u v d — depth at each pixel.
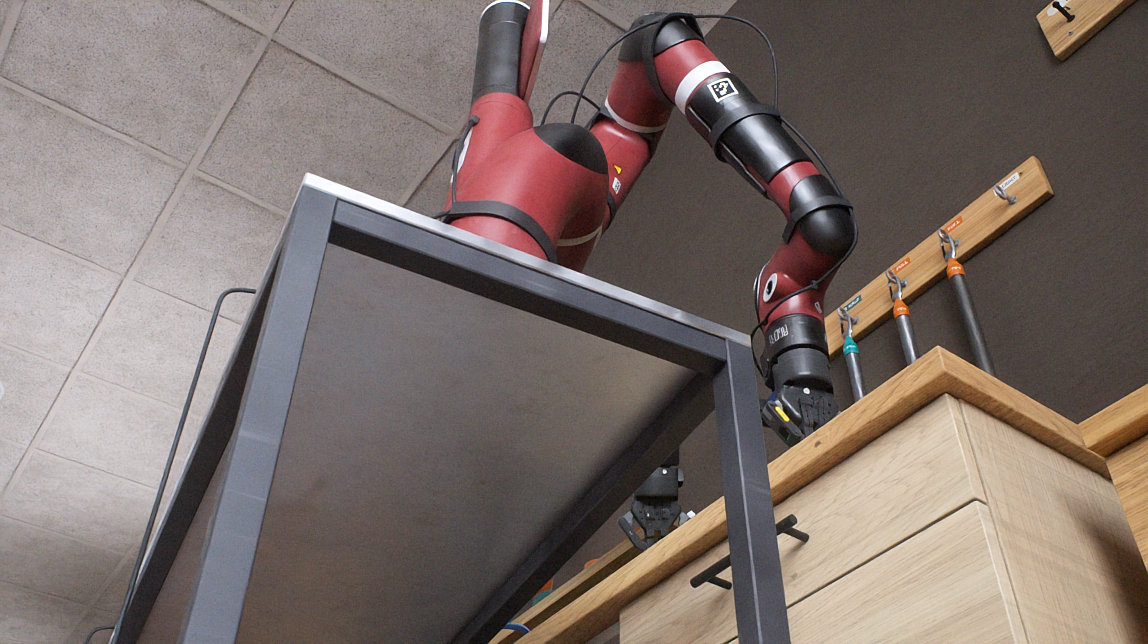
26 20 3.129
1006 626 0.955
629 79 1.656
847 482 1.193
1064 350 1.651
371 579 1.432
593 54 3.207
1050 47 1.938
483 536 1.355
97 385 4.326
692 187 2.850
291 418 1.182
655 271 2.836
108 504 4.942
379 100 3.327
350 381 1.136
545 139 1.258
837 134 2.388
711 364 1.070
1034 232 1.796
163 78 3.271
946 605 1.018
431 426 1.192
